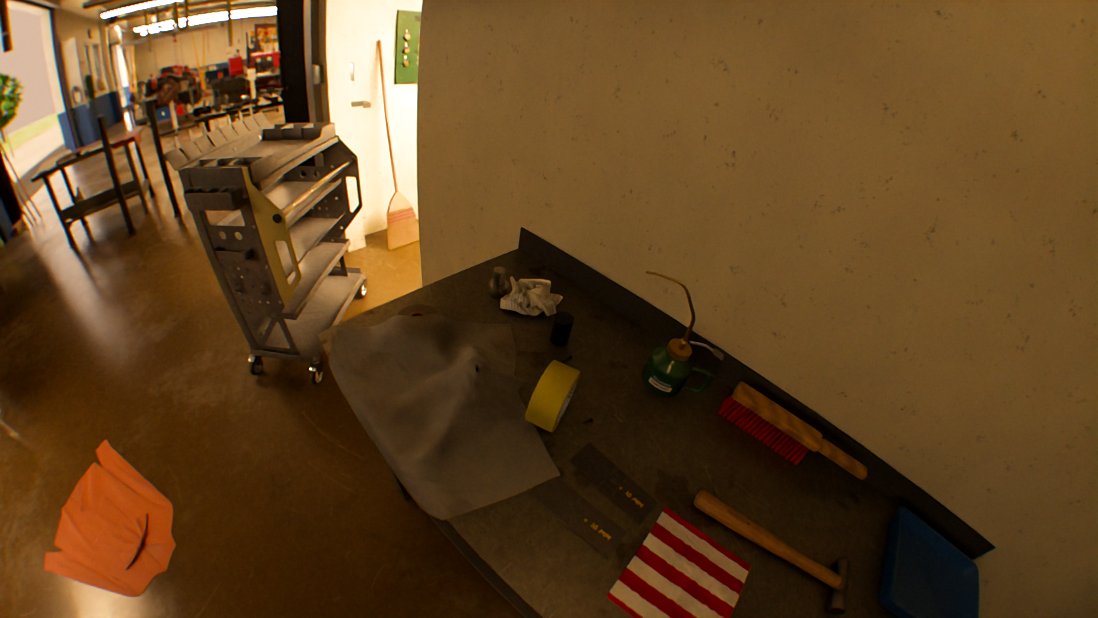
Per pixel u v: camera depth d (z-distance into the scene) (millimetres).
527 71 735
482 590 963
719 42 462
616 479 508
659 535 450
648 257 743
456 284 827
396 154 2314
